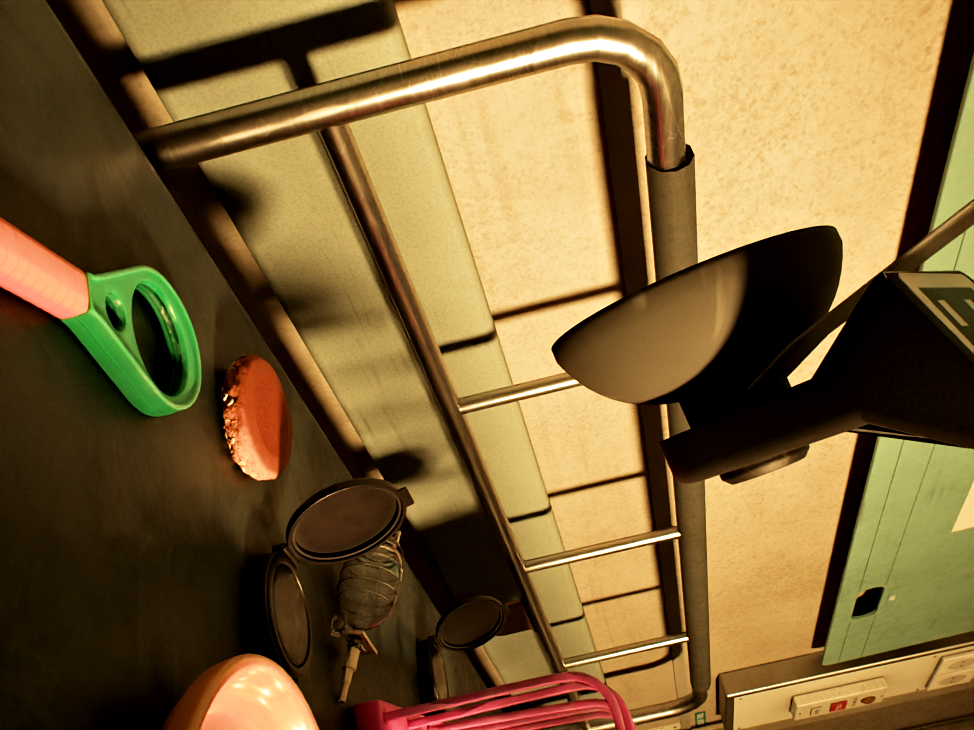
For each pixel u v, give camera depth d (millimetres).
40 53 351
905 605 1447
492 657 1392
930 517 1203
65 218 338
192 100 580
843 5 628
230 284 741
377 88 501
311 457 579
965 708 2243
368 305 750
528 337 851
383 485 455
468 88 508
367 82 502
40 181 327
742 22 626
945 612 1505
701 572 1056
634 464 1059
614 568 1268
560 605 1278
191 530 380
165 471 369
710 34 630
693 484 888
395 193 663
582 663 1249
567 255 774
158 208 430
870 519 1177
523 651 1391
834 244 111
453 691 851
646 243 780
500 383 859
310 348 782
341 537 478
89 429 318
